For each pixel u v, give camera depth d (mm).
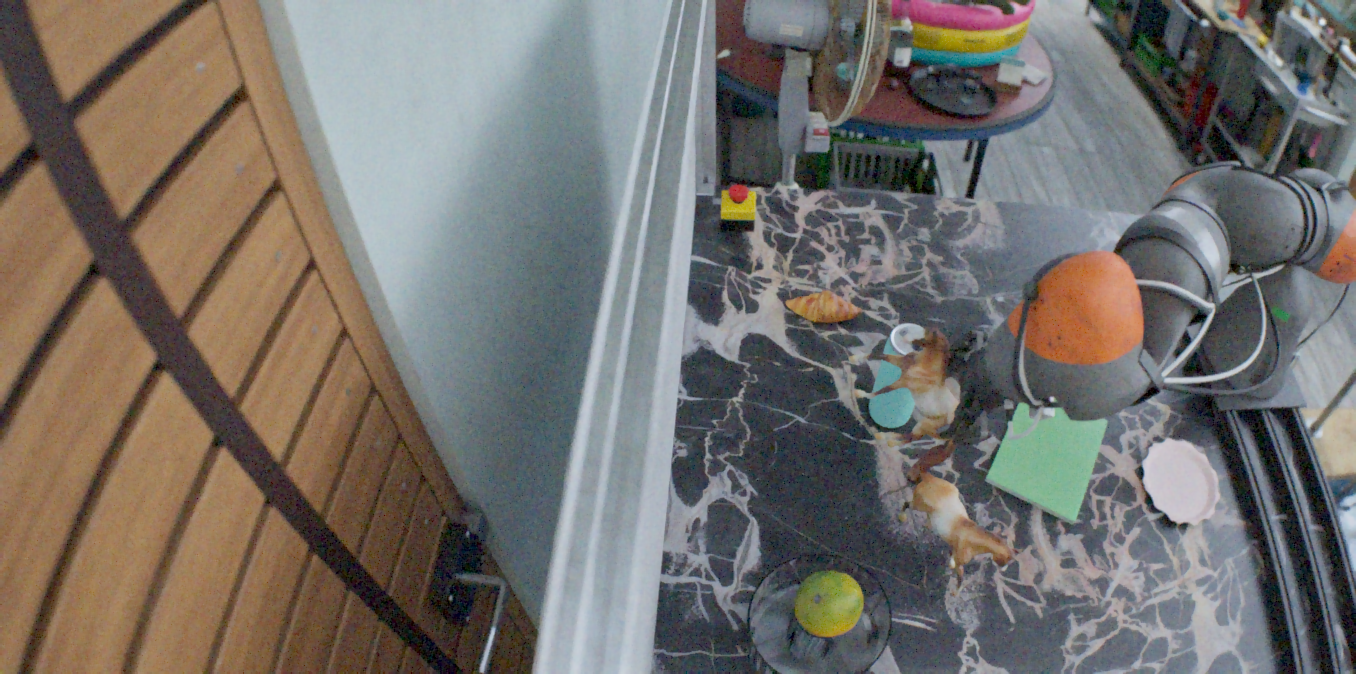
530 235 1057
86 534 287
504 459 988
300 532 522
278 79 456
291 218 499
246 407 452
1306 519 907
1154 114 3448
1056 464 1079
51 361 268
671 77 738
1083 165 3067
